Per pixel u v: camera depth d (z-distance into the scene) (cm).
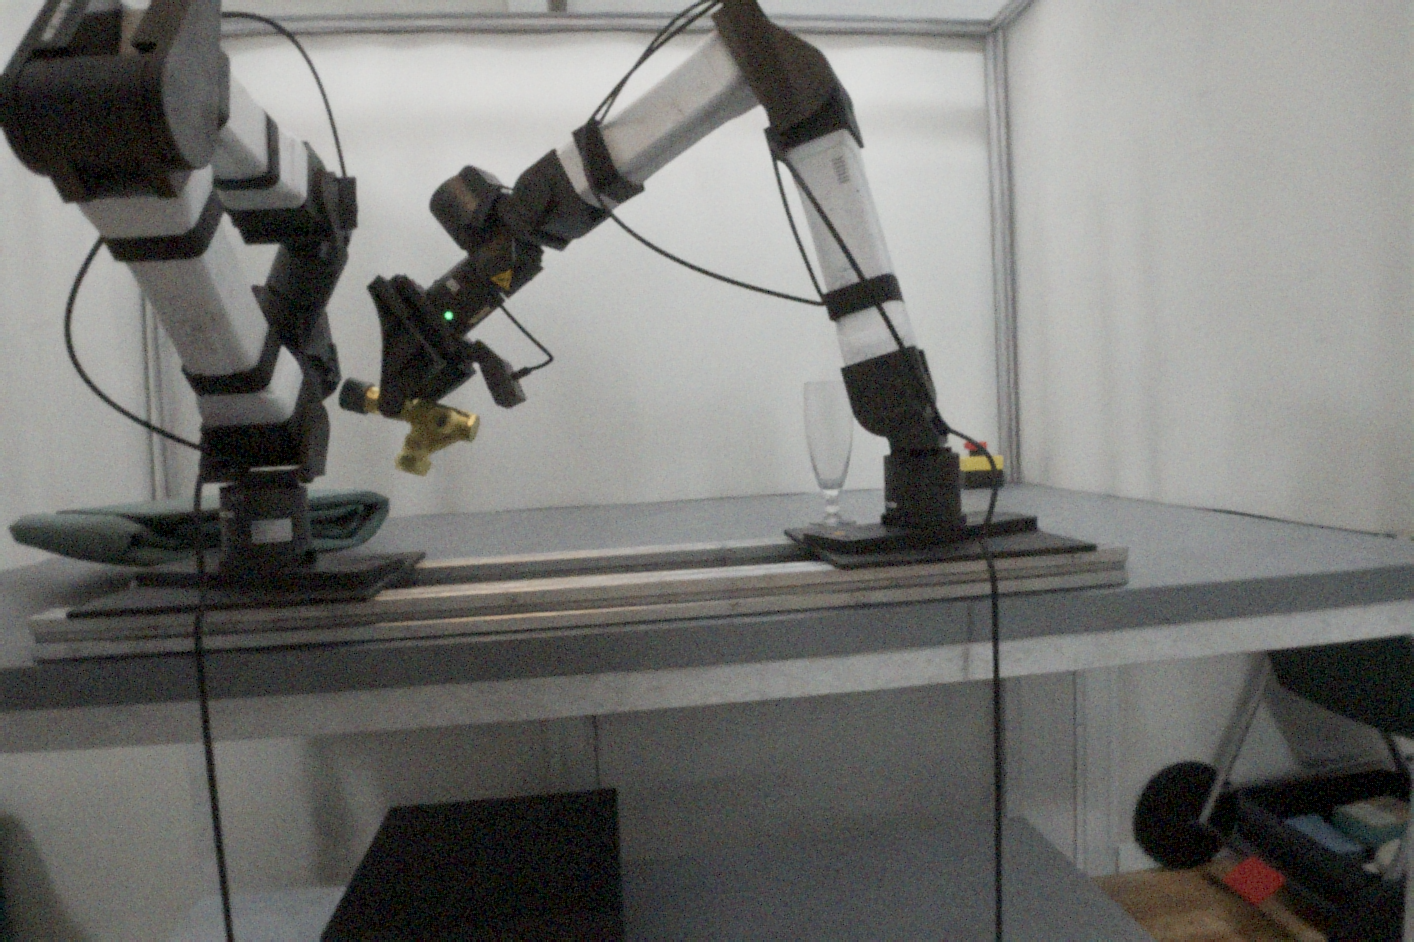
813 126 69.6
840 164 70.0
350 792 157.1
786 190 152.5
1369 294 82.3
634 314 149.3
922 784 171.7
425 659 58.6
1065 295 138.4
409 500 146.2
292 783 155.6
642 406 150.2
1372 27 79.5
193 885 154.1
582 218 81.5
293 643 58.5
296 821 156.0
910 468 69.4
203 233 51.6
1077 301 135.8
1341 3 82.4
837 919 128.5
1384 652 137.5
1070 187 135.6
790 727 167.5
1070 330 137.8
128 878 152.5
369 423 145.0
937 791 172.2
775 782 167.7
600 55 146.6
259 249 141.6
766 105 69.9
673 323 151.1
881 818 171.0
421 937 97.4
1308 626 68.1
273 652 57.4
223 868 52.2
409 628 59.5
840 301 70.6
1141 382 120.8
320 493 102.3
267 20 63.0
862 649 62.4
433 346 87.3
